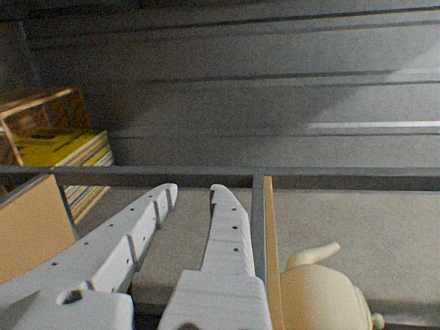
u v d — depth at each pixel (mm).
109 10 911
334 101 990
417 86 932
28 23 1028
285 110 1028
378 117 991
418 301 672
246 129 1066
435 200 1048
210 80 1012
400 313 647
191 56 996
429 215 969
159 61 1019
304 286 365
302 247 866
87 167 530
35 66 1093
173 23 959
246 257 78
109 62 1046
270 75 983
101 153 1031
